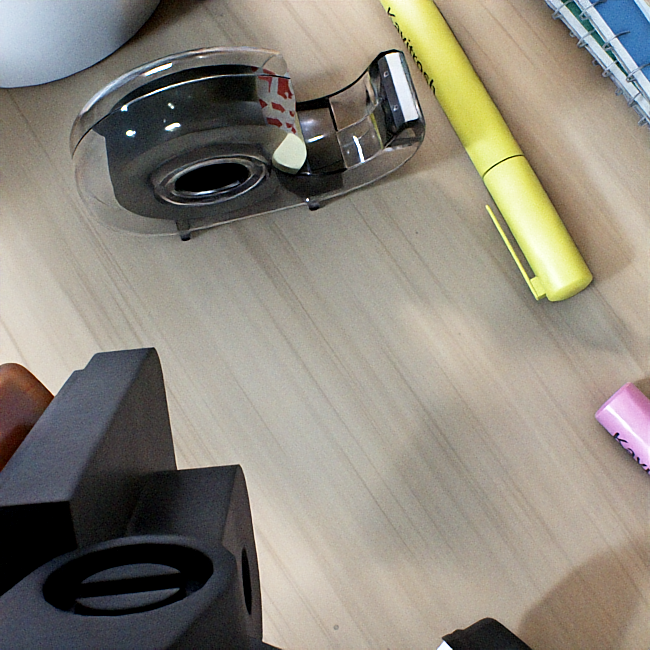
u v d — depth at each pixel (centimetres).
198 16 41.2
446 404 37.1
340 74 40.3
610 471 36.4
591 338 37.5
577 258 36.9
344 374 37.5
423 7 39.3
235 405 37.3
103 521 8.1
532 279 37.4
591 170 39.1
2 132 40.2
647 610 35.2
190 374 37.7
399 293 38.2
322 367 37.6
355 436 37.0
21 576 7.4
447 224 38.7
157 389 10.8
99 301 38.4
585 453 36.6
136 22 40.4
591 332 37.6
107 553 7.1
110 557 7.1
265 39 40.8
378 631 35.3
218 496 9.3
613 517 36.0
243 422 37.2
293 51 40.6
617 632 35.0
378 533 36.1
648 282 38.0
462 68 38.7
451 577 35.7
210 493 9.4
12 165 39.9
